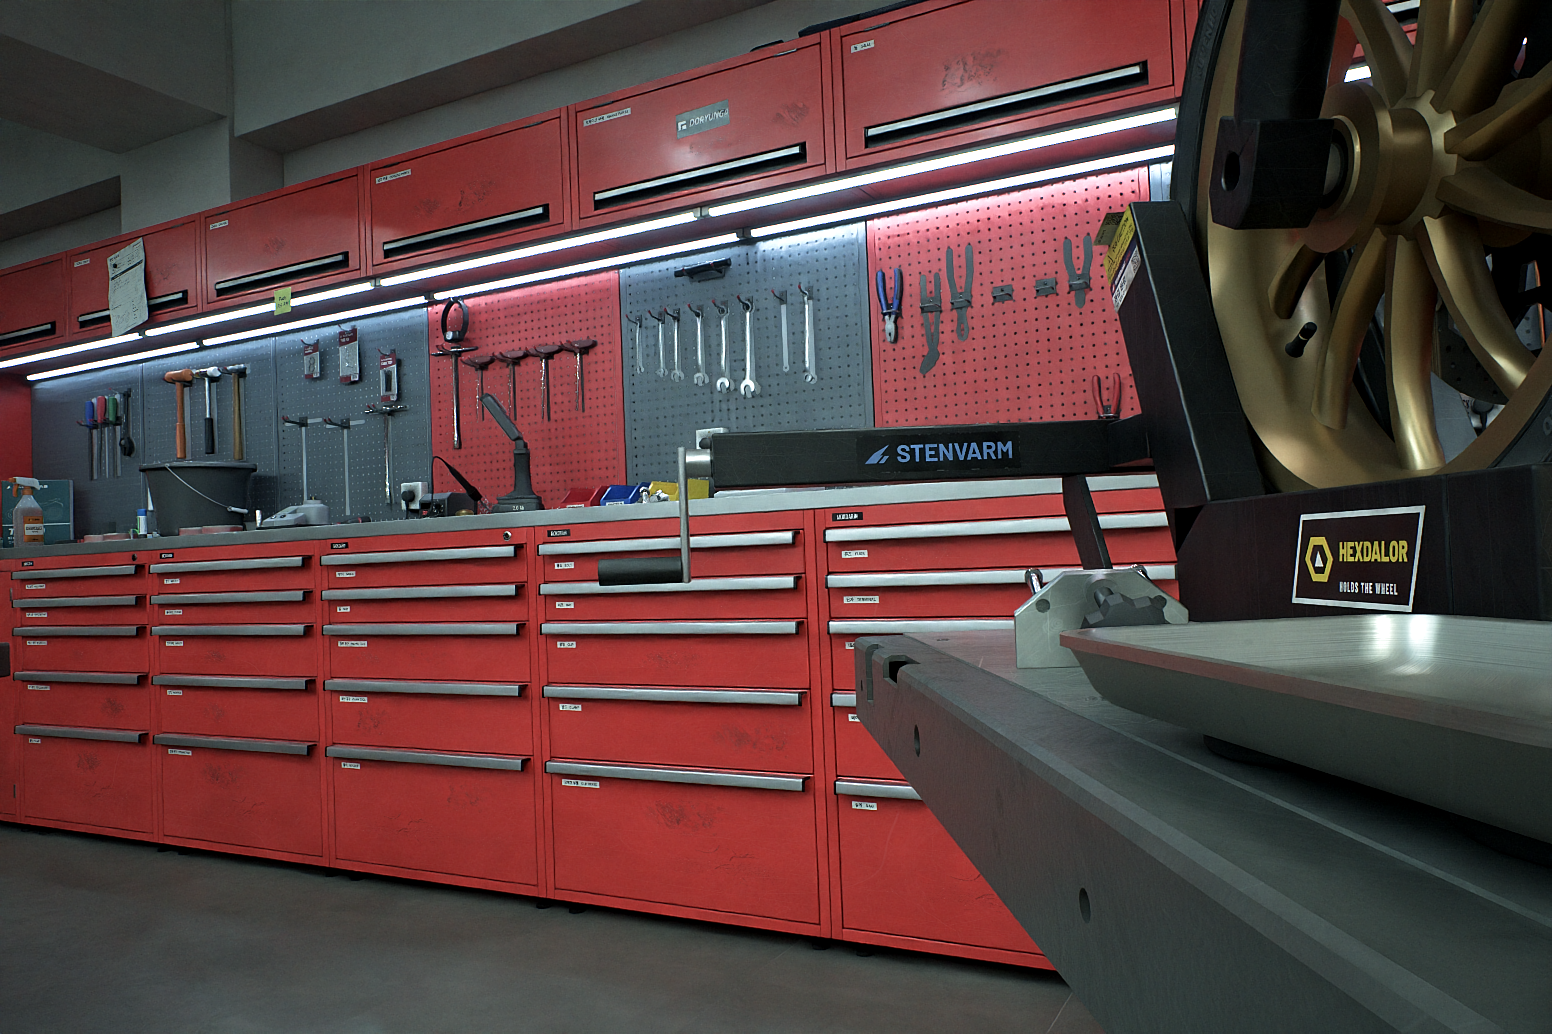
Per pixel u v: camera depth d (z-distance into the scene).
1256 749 0.276
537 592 2.628
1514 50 0.633
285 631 3.007
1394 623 0.399
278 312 3.349
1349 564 0.612
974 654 0.684
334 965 2.329
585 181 2.803
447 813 2.761
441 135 3.436
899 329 2.681
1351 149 0.669
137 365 4.132
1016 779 0.381
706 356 2.942
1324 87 0.660
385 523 2.866
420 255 3.080
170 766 3.291
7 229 4.461
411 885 2.897
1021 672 0.577
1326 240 0.706
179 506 3.494
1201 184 0.912
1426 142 0.664
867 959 2.240
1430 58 0.675
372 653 2.890
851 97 2.452
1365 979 0.173
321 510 3.136
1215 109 0.883
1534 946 0.177
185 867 3.171
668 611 2.451
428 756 2.751
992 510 2.102
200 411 3.953
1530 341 2.076
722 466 0.980
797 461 0.983
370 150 3.584
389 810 2.857
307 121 3.518
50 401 4.402
